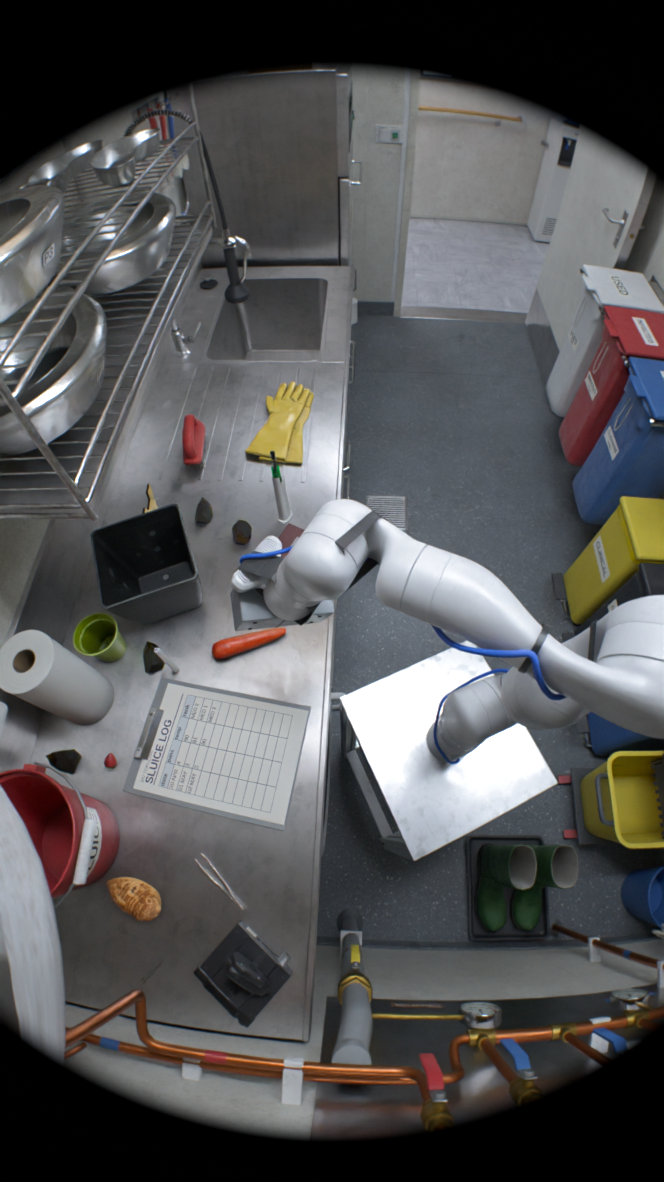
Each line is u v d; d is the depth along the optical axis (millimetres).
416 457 2394
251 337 1839
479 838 1587
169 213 783
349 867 1564
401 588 419
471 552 2127
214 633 991
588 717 1725
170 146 684
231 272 1183
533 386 2639
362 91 1839
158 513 943
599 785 1325
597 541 1715
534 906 1436
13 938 212
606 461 1666
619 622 378
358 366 2733
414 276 3207
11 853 247
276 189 1442
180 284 813
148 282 889
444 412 2542
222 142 1300
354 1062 544
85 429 693
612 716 369
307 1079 515
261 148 1321
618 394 1653
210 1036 669
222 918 752
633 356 1483
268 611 628
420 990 975
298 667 953
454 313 2975
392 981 1039
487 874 1455
